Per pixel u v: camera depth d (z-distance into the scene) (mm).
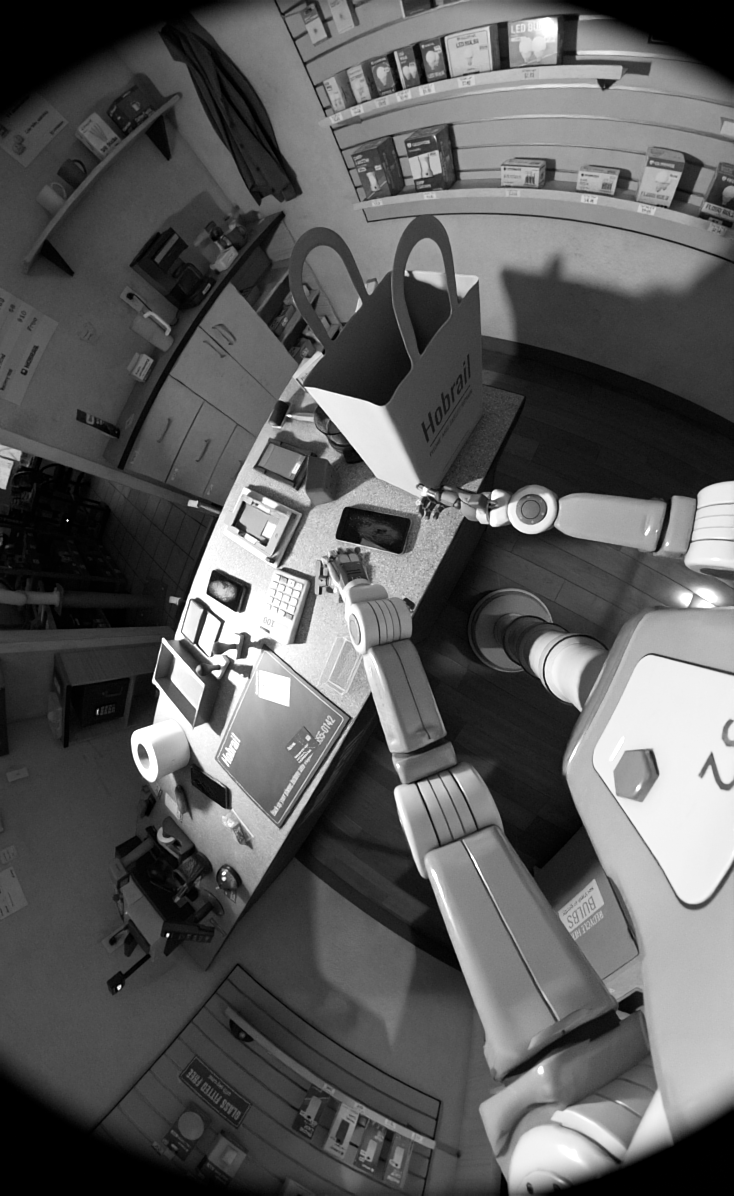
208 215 781
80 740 1295
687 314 590
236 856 590
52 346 667
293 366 1516
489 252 790
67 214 385
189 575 2042
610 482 1114
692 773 79
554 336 1042
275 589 554
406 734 229
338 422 332
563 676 329
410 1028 699
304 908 1168
